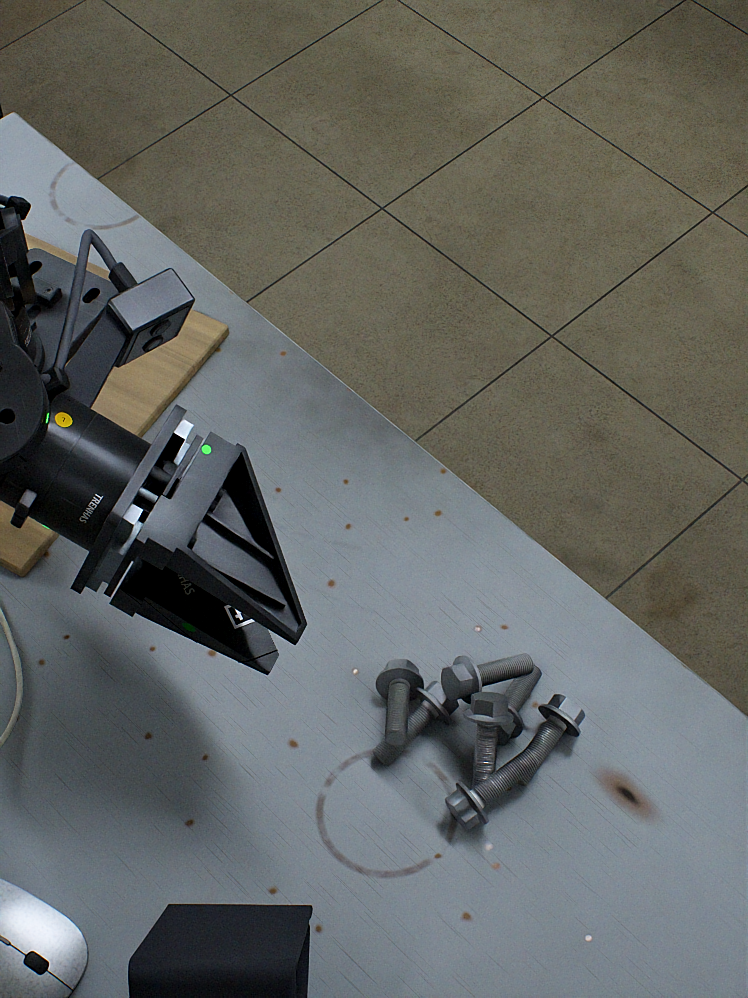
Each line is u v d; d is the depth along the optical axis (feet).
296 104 8.040
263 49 8.259
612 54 8.197
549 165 7.788
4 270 2.904
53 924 2.989
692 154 7.813
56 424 2.878
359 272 7.445
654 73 8.119
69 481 2.868
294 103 8.044
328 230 7.587
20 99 8.095
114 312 3.034
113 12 8.432
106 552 2.919
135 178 7.788
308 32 8.322
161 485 2.855
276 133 7.934
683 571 6.566
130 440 2.929
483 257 7.482
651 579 6.548
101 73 8.185
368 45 8.261
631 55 8.191
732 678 6.304
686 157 7.803
